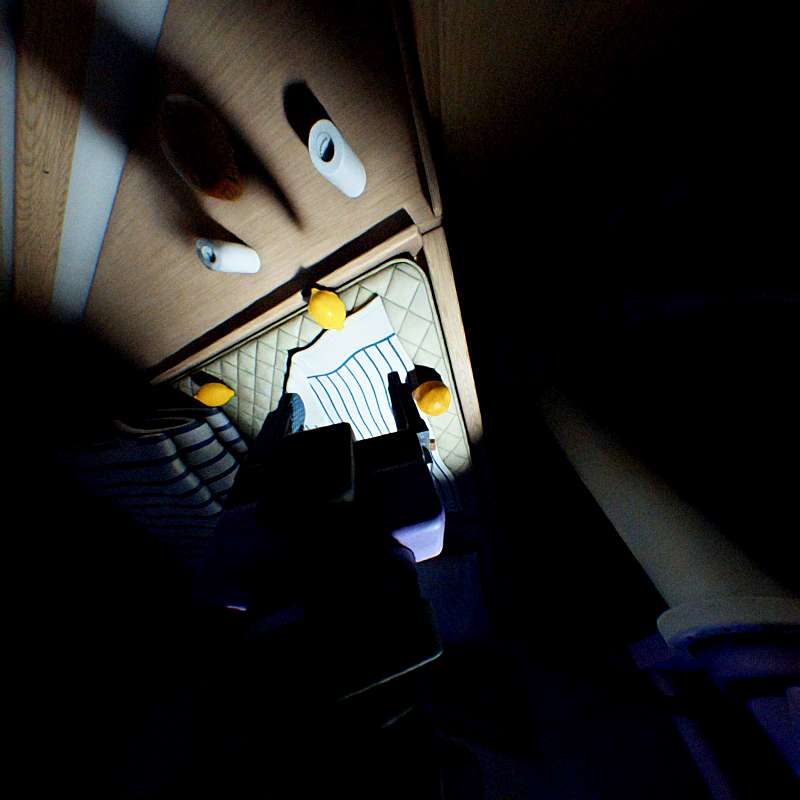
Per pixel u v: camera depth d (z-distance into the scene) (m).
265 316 0.384
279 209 0.324
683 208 0.702
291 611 0.055
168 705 1.006
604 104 0.284
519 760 0.830
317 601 0.056
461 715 0.926
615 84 0.250
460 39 0.141
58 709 0.870
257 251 0.362
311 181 0.300
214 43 0.252
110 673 0.994
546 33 0.159
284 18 0.232
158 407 0.639
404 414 0.133
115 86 0.272
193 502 0.491
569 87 0.226
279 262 0.364
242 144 0.294
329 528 0.075
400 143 0.263
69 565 0.948
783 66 0.380
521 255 0.846
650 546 0.277
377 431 0.498
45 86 0.240
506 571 0.836
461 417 0.494
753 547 0.886
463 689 0.980
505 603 0.871
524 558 1.087
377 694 0.051
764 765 0.586
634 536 0.298
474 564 0.639
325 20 0.228
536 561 1.060
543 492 1.475
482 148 0.280
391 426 0.477
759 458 0.805
